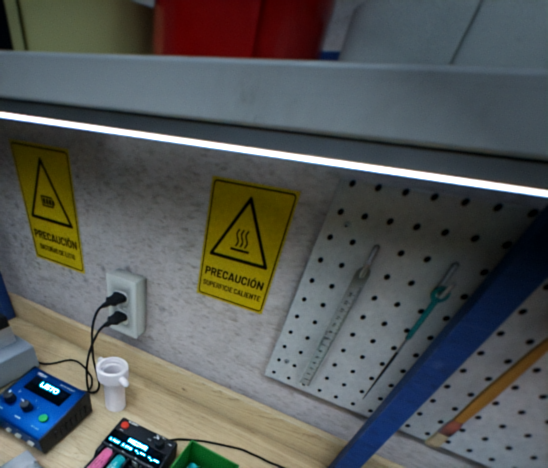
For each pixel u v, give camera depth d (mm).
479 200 274
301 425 519
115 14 171
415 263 323
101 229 542
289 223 380
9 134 528
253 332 500
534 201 271
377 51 120
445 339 310
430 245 309
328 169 332
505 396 350
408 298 344
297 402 535
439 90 103
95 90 161
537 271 250
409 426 431
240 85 129
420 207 297
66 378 654
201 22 136
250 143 142
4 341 611
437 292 306
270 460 537
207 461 493
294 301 414
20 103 193
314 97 120
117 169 460
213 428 581
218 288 485
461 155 111
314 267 377
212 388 576
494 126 102
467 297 317
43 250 654
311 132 127
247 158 365
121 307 578
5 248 724
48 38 176
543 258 244
